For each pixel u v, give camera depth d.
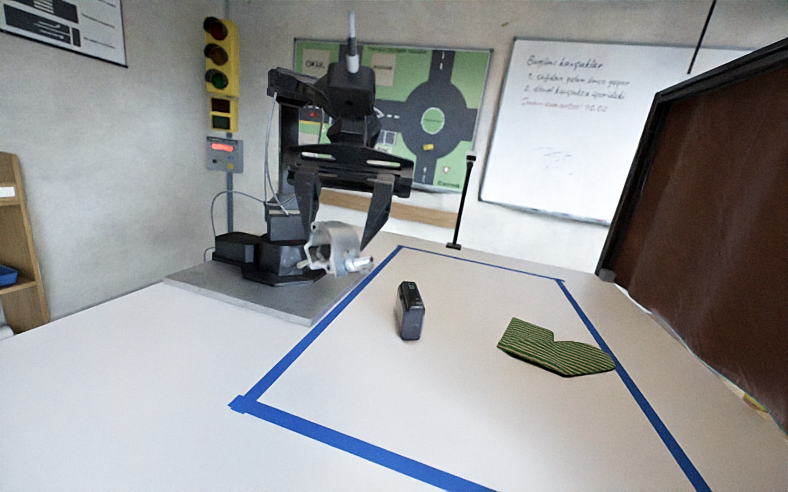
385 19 2.009
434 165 2.124
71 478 0.289
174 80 2.029
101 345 0.458
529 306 0.797
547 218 2.018
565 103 1.831
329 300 0.647
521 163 1.971
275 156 2.464
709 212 0.738
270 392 0.417
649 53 1.673
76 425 0.337
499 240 2.135
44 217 1.547
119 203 1.862
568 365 0.559
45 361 0.415
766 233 0.568
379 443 0.366
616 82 1.741
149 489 0.289
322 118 0.556
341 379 0.458
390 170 0.351
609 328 0.738
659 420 0.465
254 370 0.451
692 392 0.543
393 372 0.488
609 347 0.653
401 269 0.927
